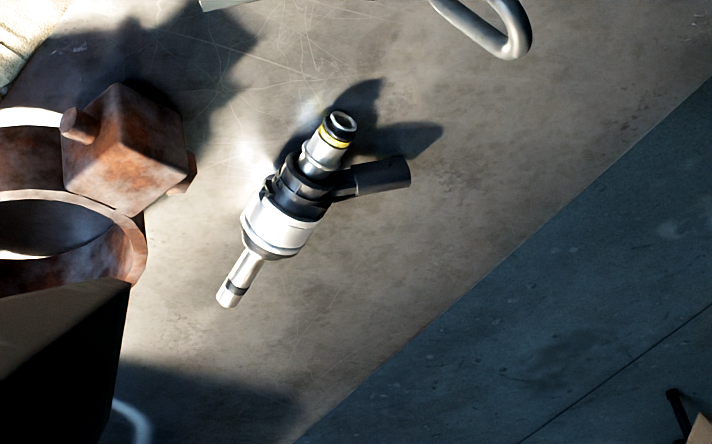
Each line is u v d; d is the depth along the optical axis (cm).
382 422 235.5
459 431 242.8
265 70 31.2
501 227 38.0
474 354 218.5
